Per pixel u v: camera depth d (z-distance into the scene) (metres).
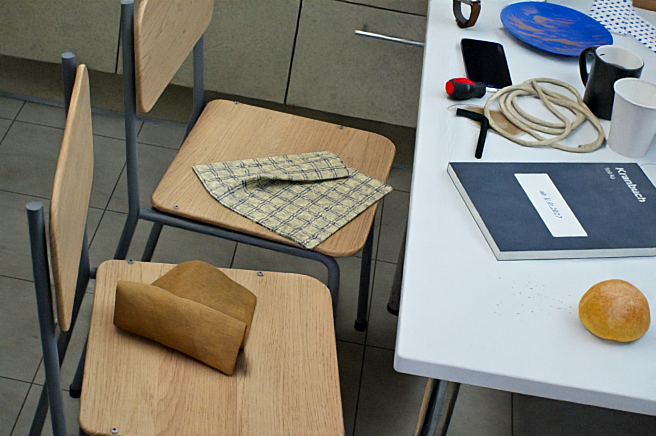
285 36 3.111
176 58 2.292
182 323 1.916
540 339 1.628
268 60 3.149
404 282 1.683
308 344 2.012
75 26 3.146
